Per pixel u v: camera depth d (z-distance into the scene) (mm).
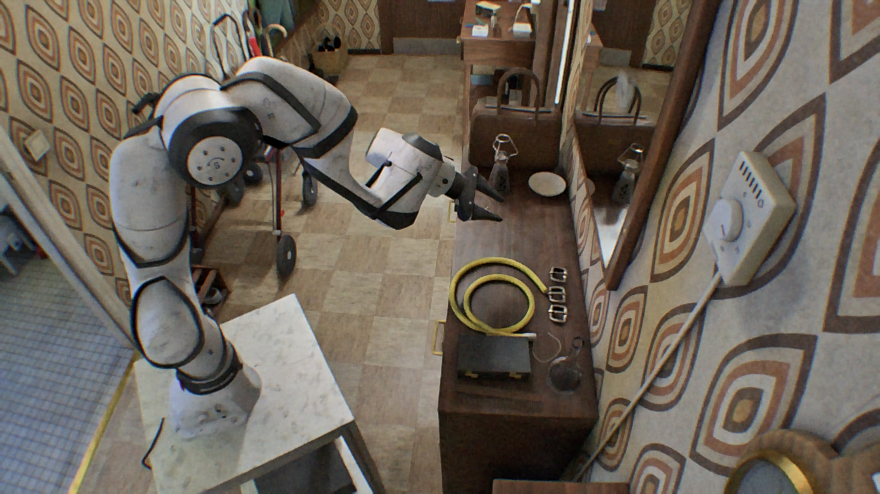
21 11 1106
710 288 466
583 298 1068
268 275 2233
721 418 428
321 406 952
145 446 1609
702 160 511
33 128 1227
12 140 1150
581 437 940
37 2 1155
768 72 370
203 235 2367
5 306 2053
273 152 2010
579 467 977
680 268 563
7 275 2209
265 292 2160
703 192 507
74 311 2051
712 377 458
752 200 364
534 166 1369
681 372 535
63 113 1350
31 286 2157
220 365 832
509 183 1358
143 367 999
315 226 2472
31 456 1521
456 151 2945
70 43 1325
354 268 2267
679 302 559
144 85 1781
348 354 1935
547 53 2233
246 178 2703
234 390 883
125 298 1774
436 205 2586
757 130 393
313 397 966
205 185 545
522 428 919
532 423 897
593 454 851
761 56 379
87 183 1514
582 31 1187
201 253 2282
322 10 3729
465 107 2584
